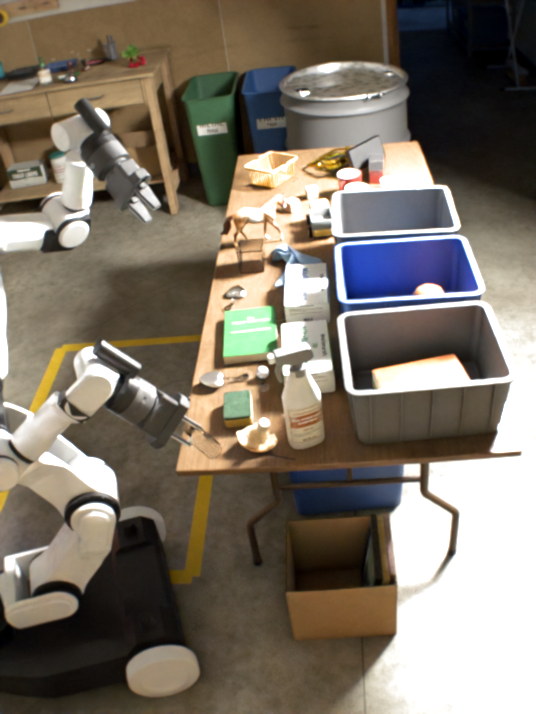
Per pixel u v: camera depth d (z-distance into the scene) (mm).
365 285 2011
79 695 1943
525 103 5329
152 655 1818
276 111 3964
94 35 4212
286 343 1796
